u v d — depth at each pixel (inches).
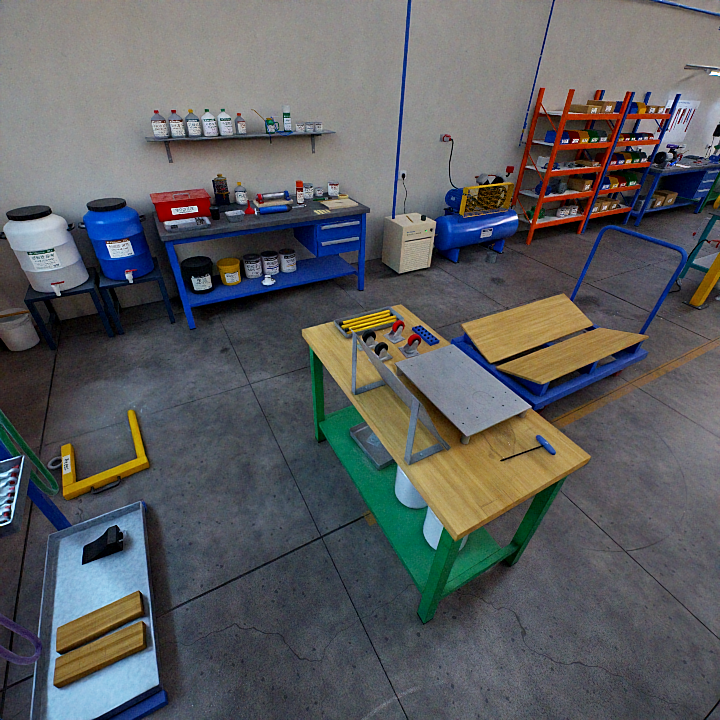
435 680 56.07
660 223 246.34
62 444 89.91
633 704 53.99
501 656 58.60
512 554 67.86
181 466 85.85
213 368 114.46
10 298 123.63
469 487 47.03
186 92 116.95
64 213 118.60
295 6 118.10
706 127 258.94
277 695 54.26
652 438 95.68
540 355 104.26
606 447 93.05
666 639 60.59
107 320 123.28
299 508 78.27
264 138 134.32
